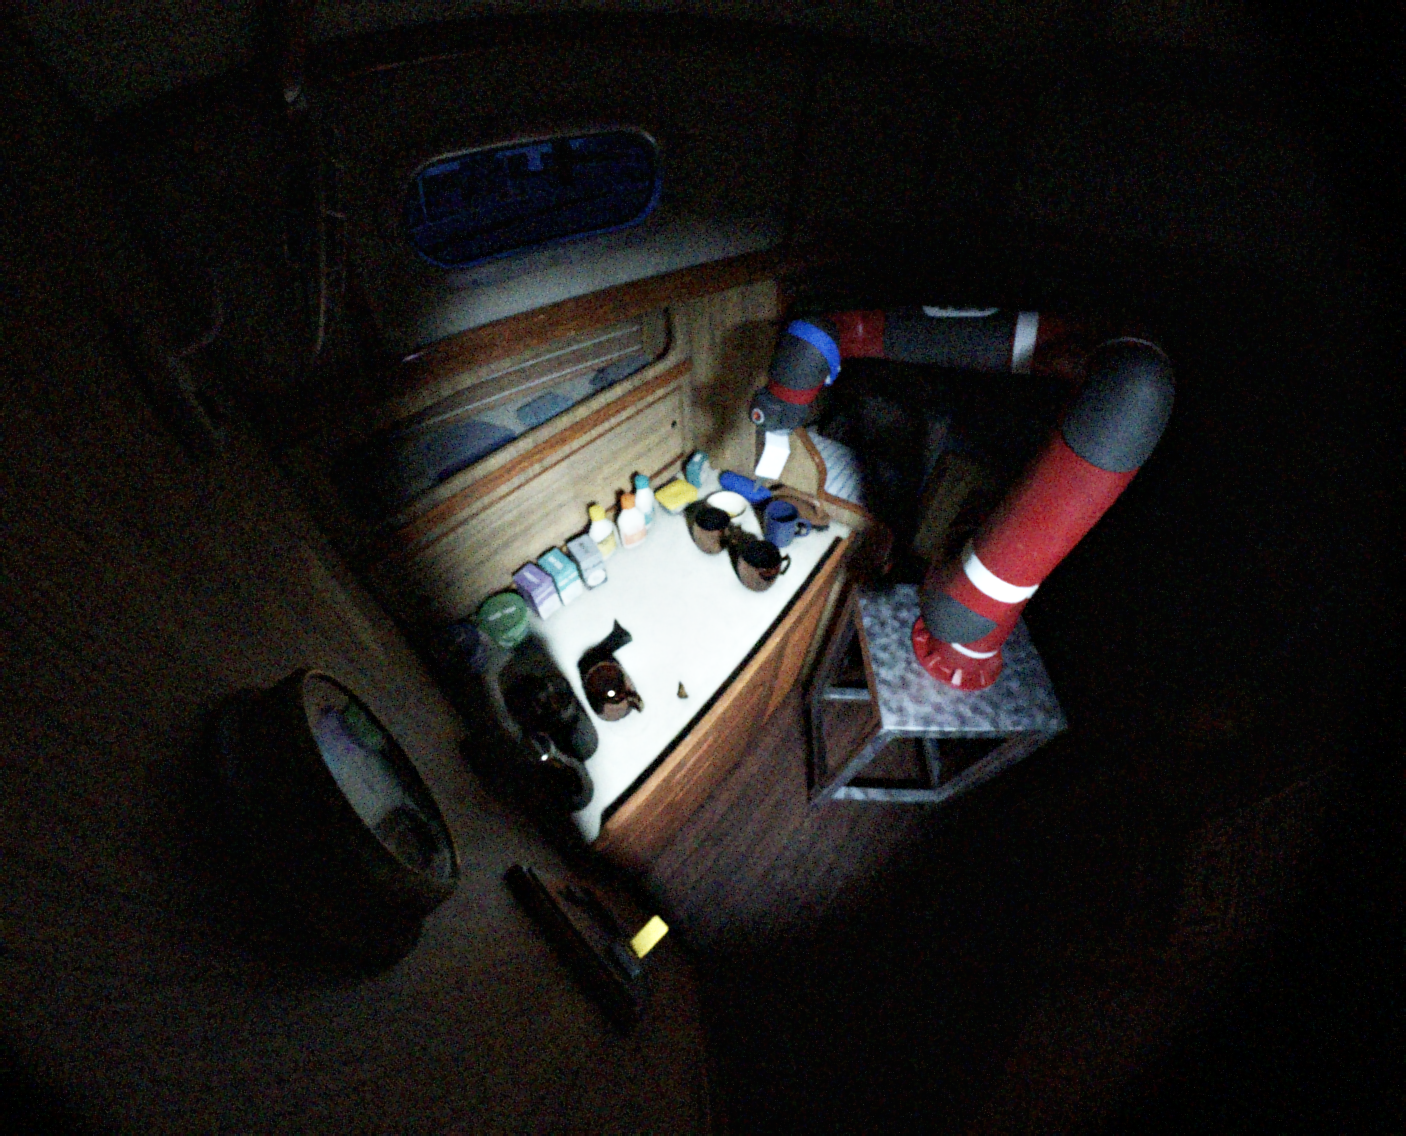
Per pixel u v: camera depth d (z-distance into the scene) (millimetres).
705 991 818
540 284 619
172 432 208
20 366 87
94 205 207
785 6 427
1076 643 1153
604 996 192
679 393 1159
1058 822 787
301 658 215
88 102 221
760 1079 620
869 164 714
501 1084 78
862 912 881
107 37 173
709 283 731
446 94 408
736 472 1204
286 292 209
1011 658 733
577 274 635
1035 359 426
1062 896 650
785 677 1150
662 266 693
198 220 365
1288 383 609
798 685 1486
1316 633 442
